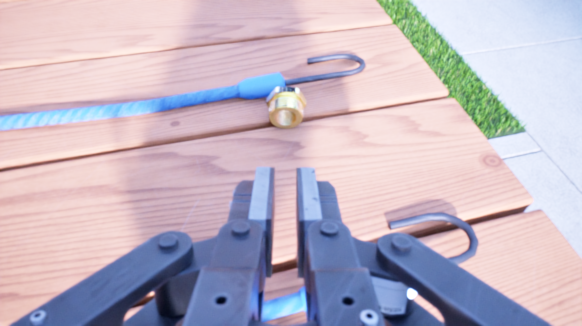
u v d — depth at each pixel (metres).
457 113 0.262
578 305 0.182
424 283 0.091
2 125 0.227
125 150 0.234
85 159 0.221
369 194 0.216
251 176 0.220
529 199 0.220
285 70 0.282
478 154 0.239
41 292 0.173
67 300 0.085
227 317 0.075
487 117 1.548
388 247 0.102
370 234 0.200
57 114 0.232
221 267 0.095
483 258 0.194
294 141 0.238
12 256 0.183
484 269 0.191
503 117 1.574
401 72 0.287
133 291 0.088
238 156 0.228
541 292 0.185
